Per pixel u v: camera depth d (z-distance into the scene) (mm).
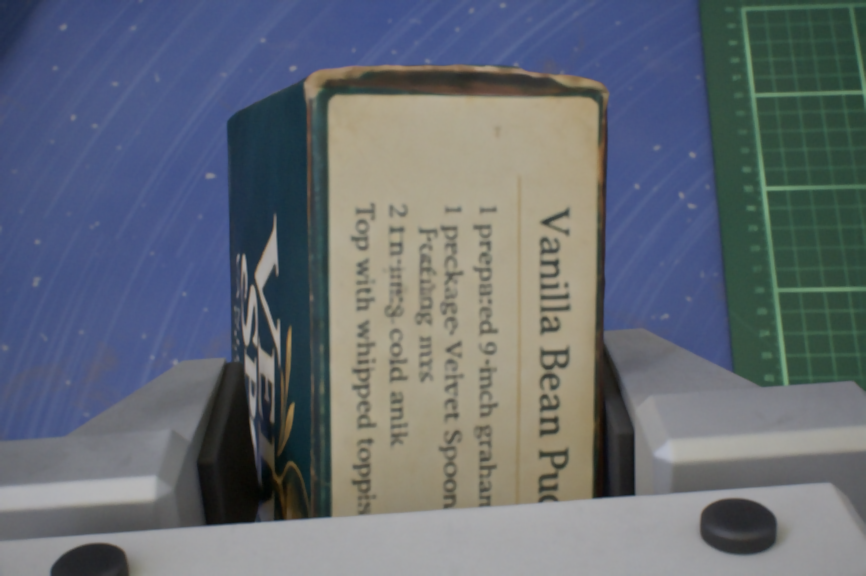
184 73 597
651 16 590
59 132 587
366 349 127
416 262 128
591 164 132
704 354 509
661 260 530
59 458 116
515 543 100
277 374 144
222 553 101
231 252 200
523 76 131
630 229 538
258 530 104
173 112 587
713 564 95
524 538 100
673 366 138
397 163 126
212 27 609
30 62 608
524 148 130
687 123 561
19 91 600
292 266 134
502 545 100
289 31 604
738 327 510
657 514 102
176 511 114
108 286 546
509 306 131
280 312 142
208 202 562
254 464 155
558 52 585
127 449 117
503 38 591
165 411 135
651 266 529
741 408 117
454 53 589
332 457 127
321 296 125
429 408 129
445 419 130
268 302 150
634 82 573
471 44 591
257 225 158
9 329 541
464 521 103
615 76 576
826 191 536
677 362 139
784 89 562
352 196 125
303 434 132
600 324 134
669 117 563
